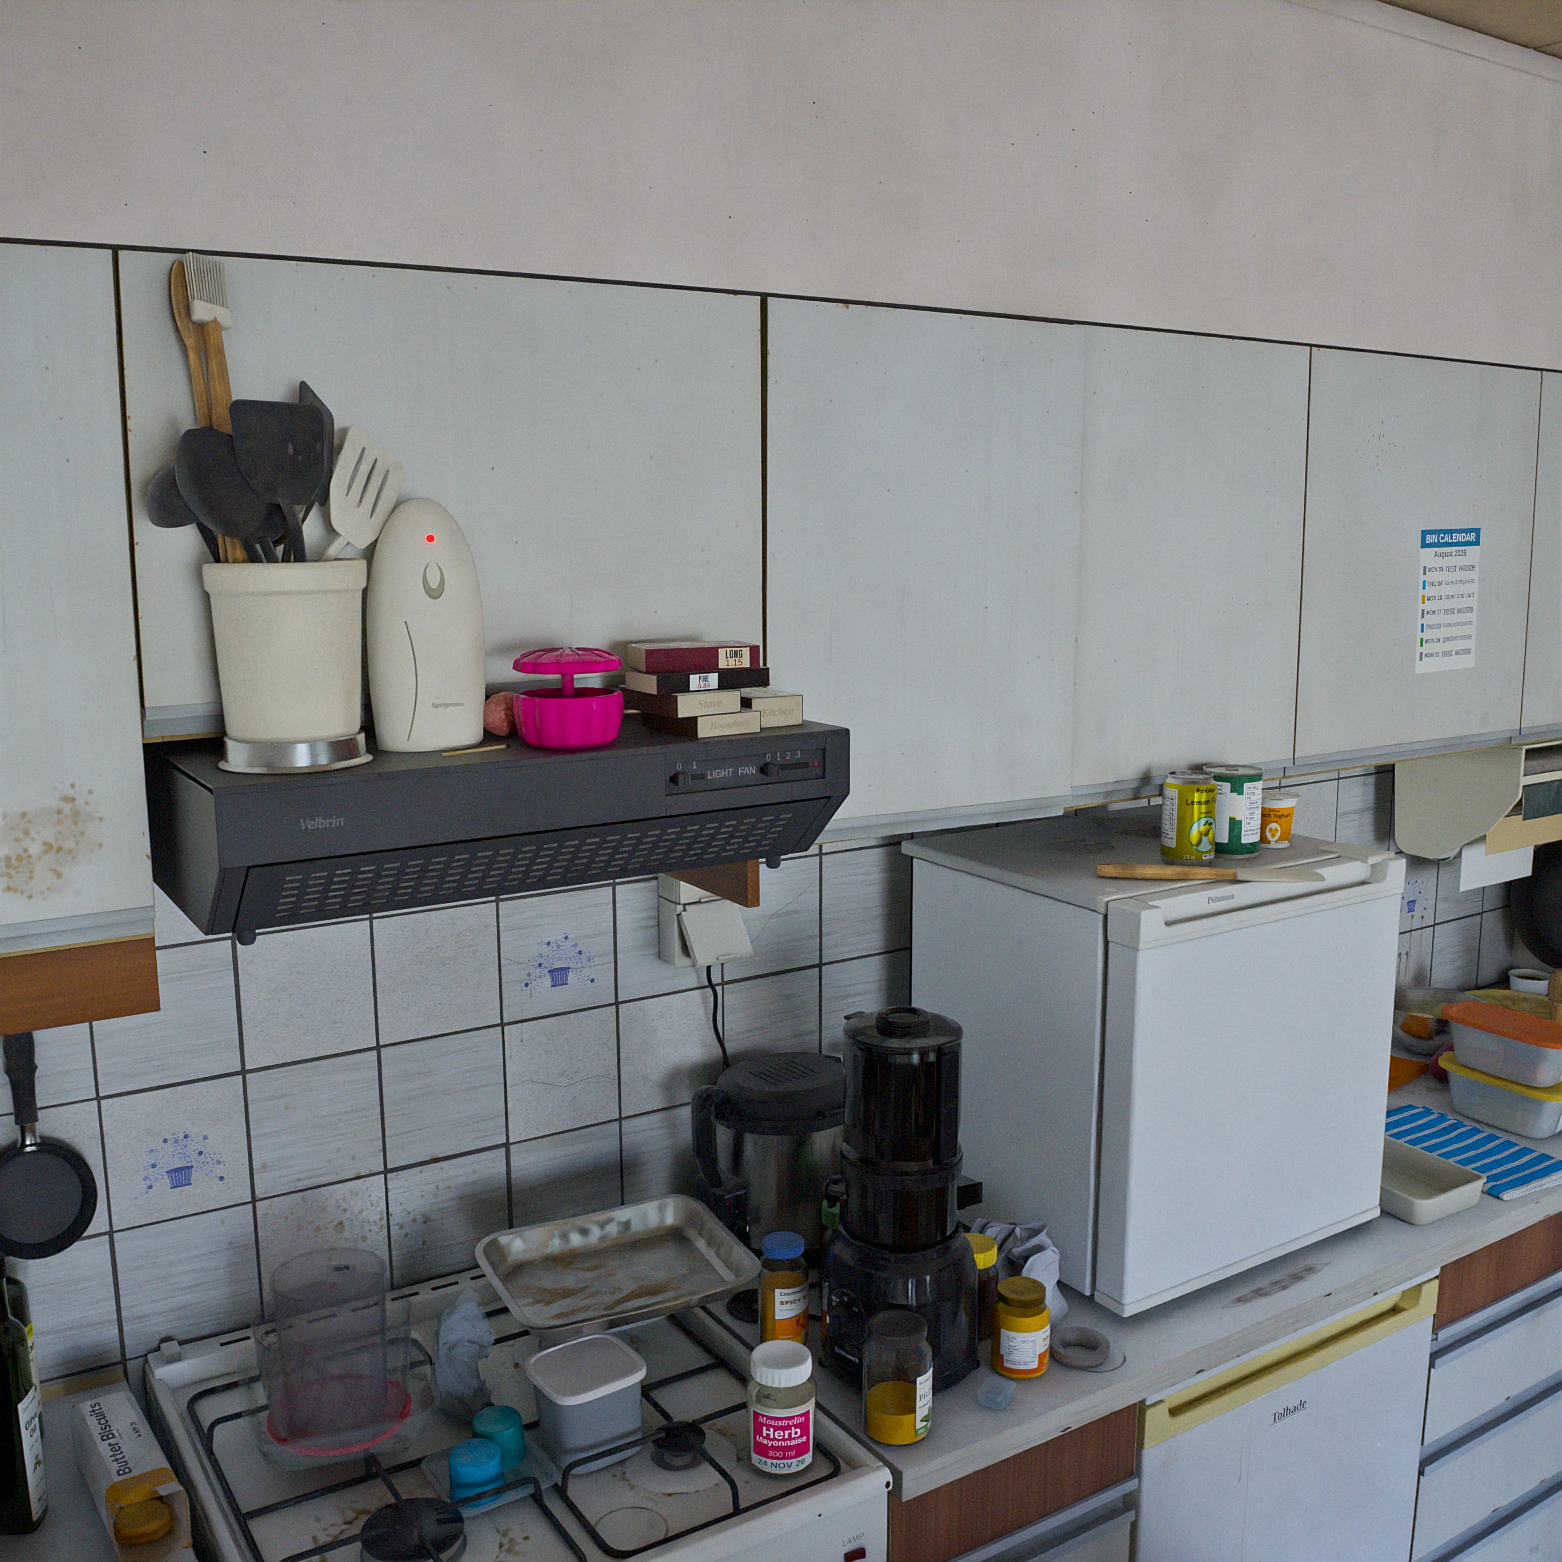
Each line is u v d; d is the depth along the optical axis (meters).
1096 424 1.841
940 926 2.013
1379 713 2.207
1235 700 2.037
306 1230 1.778
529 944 1.884
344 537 1.309
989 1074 1.954
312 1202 1.778
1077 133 1.767
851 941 2.149
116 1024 1.632
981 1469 1.608
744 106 1.533
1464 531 2.260
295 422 1.099
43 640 1.254
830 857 2.110
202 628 1.322
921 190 1.661
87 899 1.300
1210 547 1.973
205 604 1.321
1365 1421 1.980
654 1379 1.687
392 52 1.340
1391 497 2.158
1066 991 1.817
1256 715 2.064
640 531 1.536
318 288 1.335
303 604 1.217
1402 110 2.068
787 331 1.594
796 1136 1.894
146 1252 1.681
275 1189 1.751
